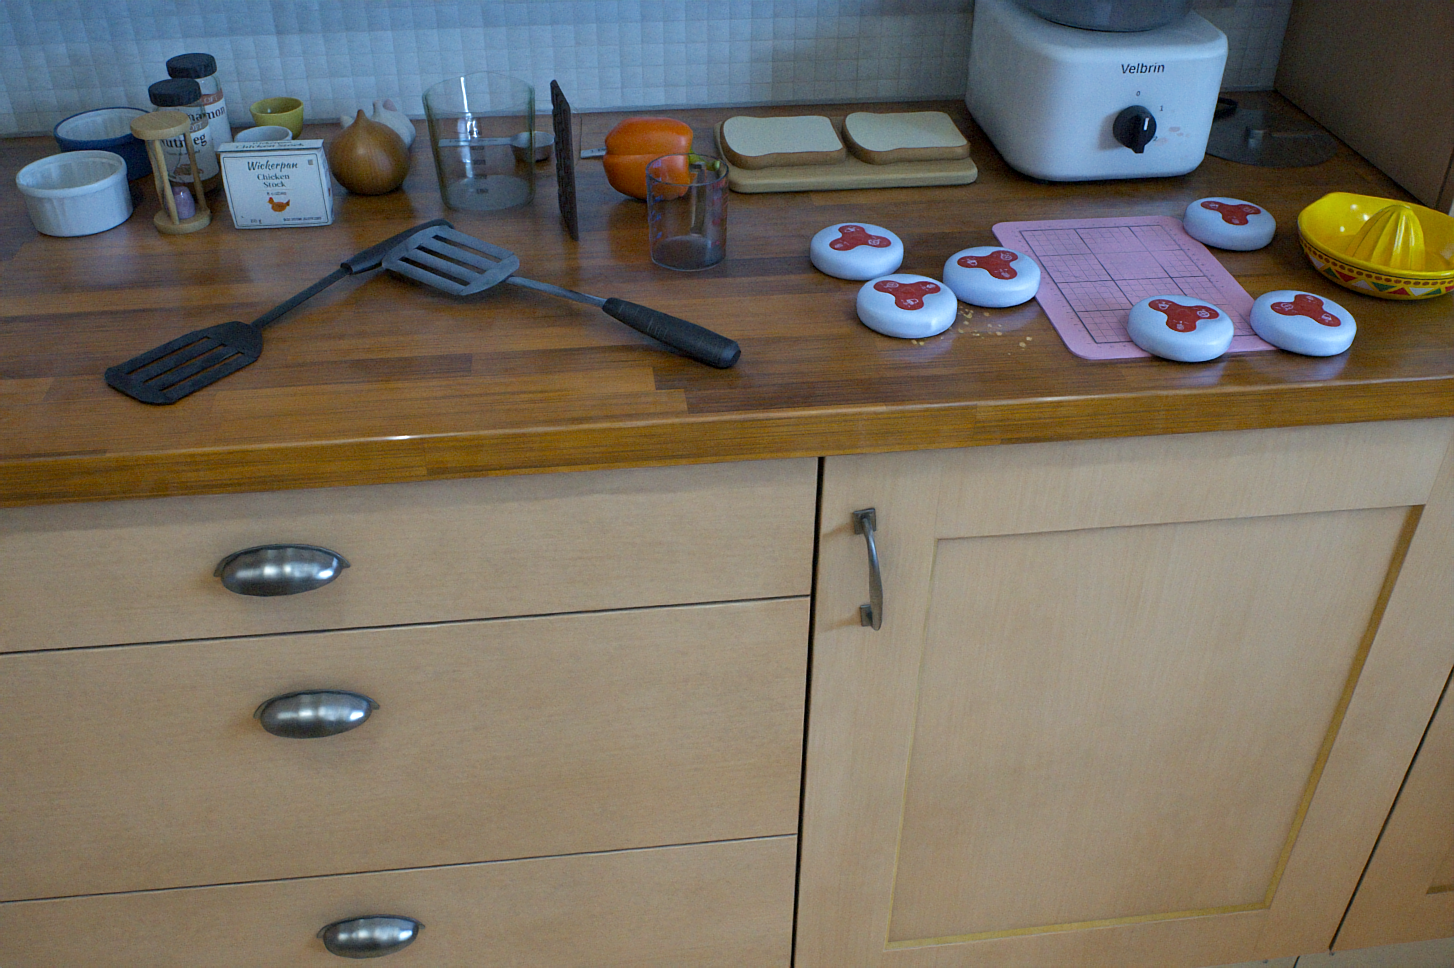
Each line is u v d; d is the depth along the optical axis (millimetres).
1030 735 1203
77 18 1308
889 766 1193
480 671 1070
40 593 975
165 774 1094
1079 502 1043
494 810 1165
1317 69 1407
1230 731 1233
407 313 1059
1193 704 1205
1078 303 1075
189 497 943
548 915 1257
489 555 1004
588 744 1132
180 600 994
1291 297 1041
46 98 1348
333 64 1365
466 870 1206
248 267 1123
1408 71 1252
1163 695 1194
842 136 1328
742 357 1006
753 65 1418
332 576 979
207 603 998
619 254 1146
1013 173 1297
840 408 949
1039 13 1253
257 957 1243
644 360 1001
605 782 1161
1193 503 1058
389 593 1013
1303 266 1138
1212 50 1204
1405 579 1136
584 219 1203
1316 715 1235
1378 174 1306
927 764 1208
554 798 1165
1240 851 1342
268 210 1175
